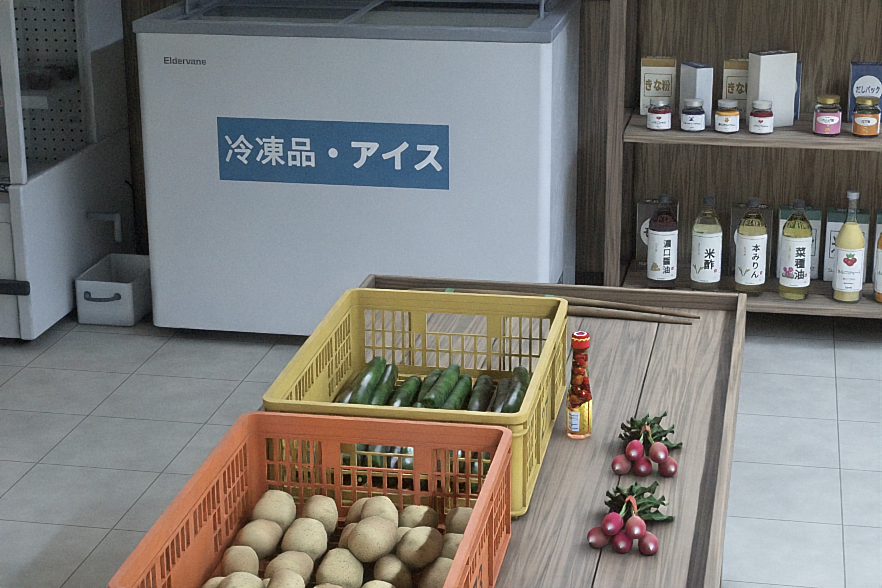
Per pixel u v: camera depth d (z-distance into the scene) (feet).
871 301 15.370
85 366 15.046
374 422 7.481
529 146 14.449
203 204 15.185
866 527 11.867
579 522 7.683
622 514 7.529
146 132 15.092
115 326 16.077
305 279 15.209
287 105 14.759
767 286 15.815
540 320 9.156
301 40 14.562
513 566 7.277
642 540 7.352
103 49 16.599
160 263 15.438
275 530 7.239
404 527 7.188
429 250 14.900
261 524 7.218
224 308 15.447
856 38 15.673
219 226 15.218
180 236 15.320
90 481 12.693
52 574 11.272
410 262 14.967
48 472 12.855
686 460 8.341
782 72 15.170
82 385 14.599
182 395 14.360
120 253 17.311
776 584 11.073
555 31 14.387
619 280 16.018
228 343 15.600
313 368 8.544
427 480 7.934
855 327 15.914
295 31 14.549
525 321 10.359
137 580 6.254
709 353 9.798
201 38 14.730
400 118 14.597
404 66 14.454
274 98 14.763
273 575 6.576
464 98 14.436
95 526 11.960
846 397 14.219
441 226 14.813
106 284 15.963
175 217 15.275
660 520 7.700
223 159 15.019
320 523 7.250
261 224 15.134
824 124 14.903
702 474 8.180
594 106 16.373
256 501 7.697
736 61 15.511
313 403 7.686
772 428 13.587
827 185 16.125
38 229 15.365
